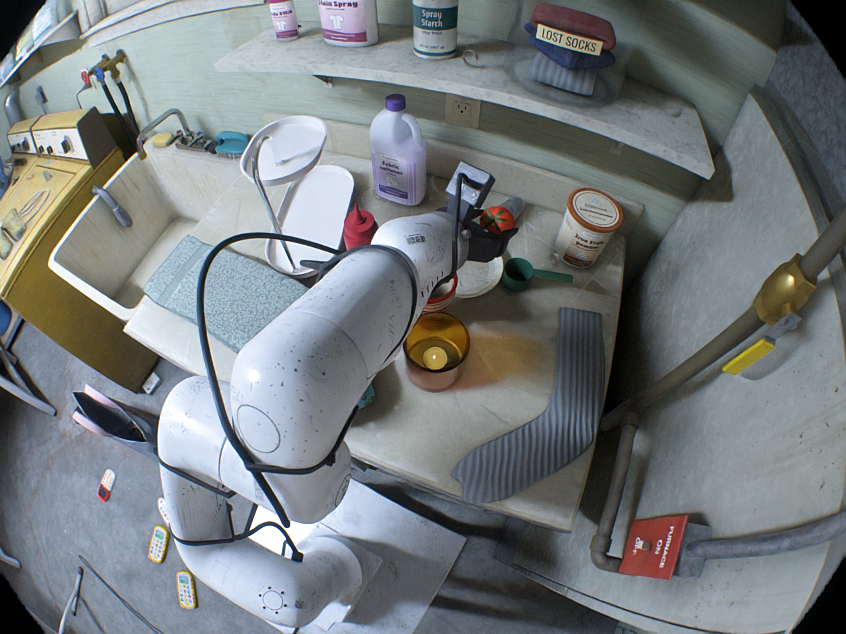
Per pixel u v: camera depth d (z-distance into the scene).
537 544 0.829
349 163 0.869
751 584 0.179
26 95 1.047
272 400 0.197
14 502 1.128
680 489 0.379
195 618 1.054
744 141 0.408
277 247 0.730
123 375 1.375
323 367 0.213
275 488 0.229
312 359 0.210
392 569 0.556
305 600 0.317
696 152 0.397
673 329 0.565
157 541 1.179
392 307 0.286
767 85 0.334
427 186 0.826
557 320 0.664
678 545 0.274
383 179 0.754
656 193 0.655
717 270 0.458
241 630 1.054
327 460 0.226
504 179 0.774
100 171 0.984
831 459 0.153
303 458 0.212
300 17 0.601
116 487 1.292
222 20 0.635
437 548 0.573
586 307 0.676
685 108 0.456
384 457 0.557
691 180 0.590
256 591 0.309
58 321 0.985
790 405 0.236
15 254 0.770
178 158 0.999
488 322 0.664
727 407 0.347
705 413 0.391
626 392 0.689
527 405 0.592
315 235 0.742
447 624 1.101
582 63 0.385
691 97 0.463
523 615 1.105
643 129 0.411
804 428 0.205
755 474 0.253
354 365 0.234
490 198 0.807
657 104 0.451
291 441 0.204
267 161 0.575
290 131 0.614
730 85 0.403
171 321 0.671
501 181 0.782
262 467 0.209
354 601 0.473
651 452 0.497
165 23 0.654
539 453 0.546
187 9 0.601
